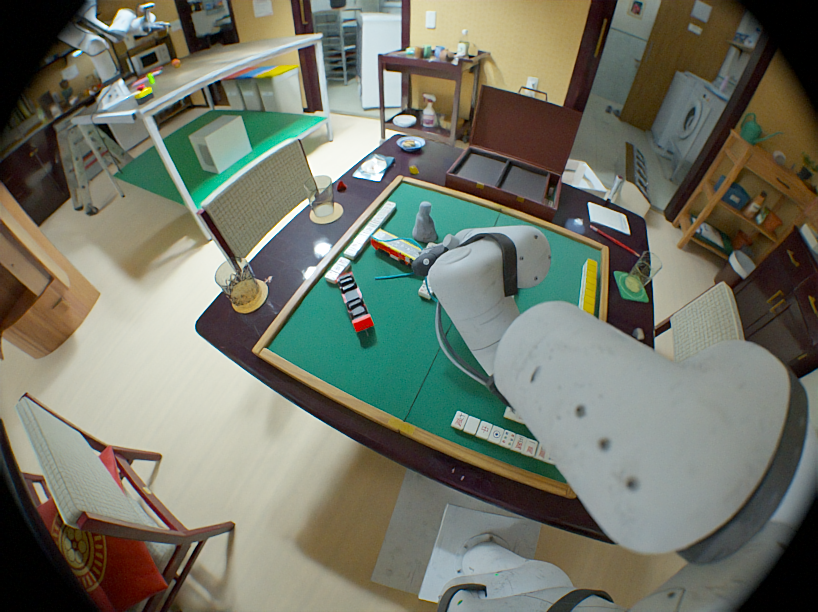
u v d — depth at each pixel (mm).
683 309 754
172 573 509
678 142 2137
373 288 642
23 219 748
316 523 832
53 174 1750
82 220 1787
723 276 1396
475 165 909
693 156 1933
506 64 1614
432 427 484
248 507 837
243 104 2373
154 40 2095
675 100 2151
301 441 992
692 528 67
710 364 106
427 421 489
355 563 764
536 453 442
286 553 762
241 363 549
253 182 842
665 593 81
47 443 331
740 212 1252
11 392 885
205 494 840
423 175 911
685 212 1654
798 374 740
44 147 1542
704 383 94
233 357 555
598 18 1118
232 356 556
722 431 75
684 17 1686
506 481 440
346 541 805
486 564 374
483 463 440
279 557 751
